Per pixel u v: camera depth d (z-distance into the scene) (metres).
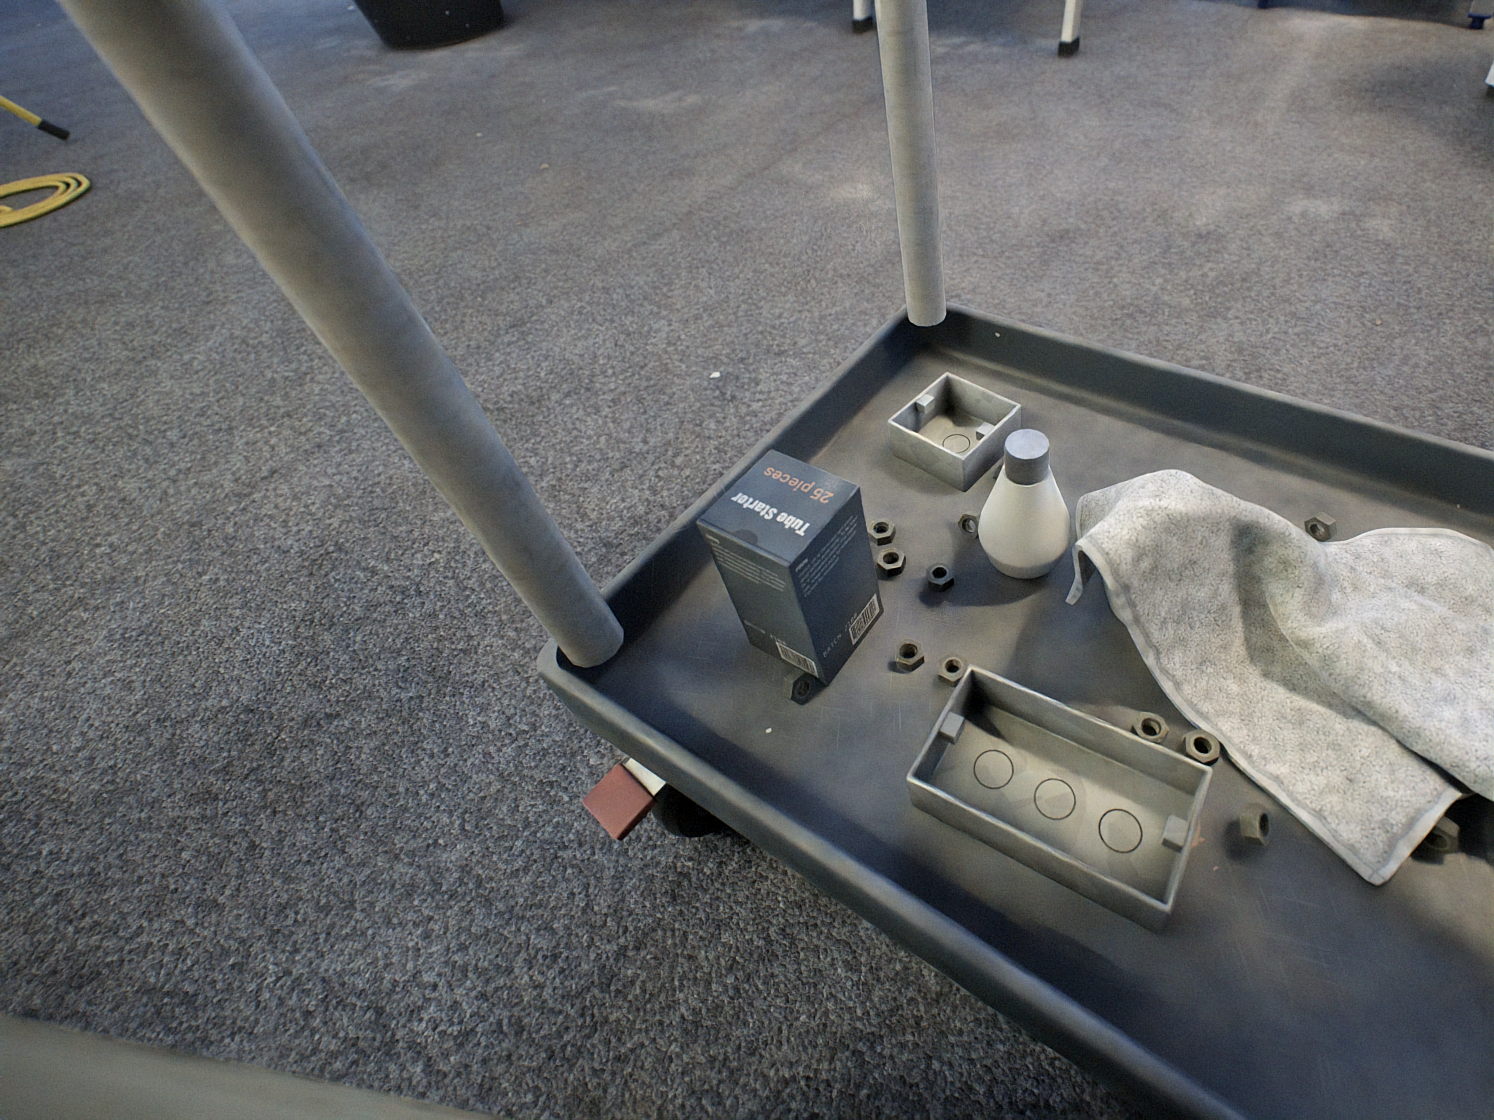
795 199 1.230
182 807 0.579
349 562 0.744
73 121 1.778
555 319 1.027
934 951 0.328
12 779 0.606
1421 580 0.456
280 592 0.723
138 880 0.543
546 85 1.721
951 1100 0.427
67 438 0.917
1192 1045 0.323
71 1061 0.153
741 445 0.823
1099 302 0.966
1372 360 0.849
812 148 1.369
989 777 0.406
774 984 0.472
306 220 0.238
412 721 0.617
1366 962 0.339
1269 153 1.227
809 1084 0.436
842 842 0.391
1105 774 0.403
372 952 0.500
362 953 0.500
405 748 0.601
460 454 0.308
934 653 0.464
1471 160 1.162
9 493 0.853
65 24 2.505
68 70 2.099
